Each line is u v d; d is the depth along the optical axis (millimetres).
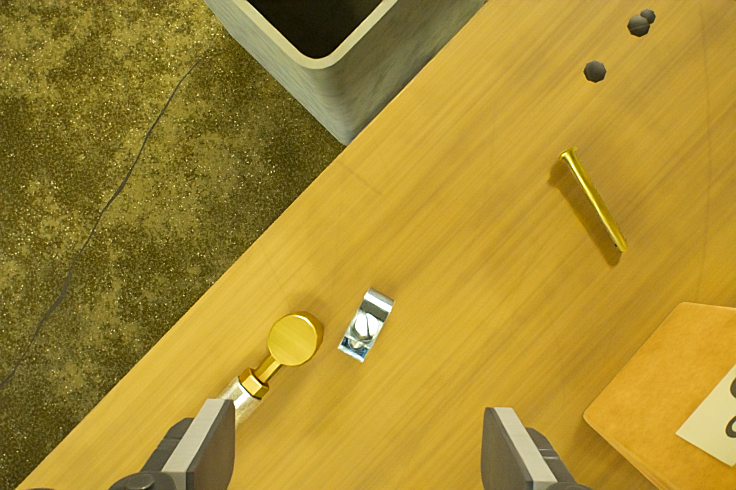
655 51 254
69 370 1059
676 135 251
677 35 254
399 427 247
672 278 247
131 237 1072
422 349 249
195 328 253
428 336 249
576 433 244
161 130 1084
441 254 251
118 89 1092
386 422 247
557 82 255
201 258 1064
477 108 255
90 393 1054
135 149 1083
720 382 180
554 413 245
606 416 224
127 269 1068
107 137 1087
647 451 186
